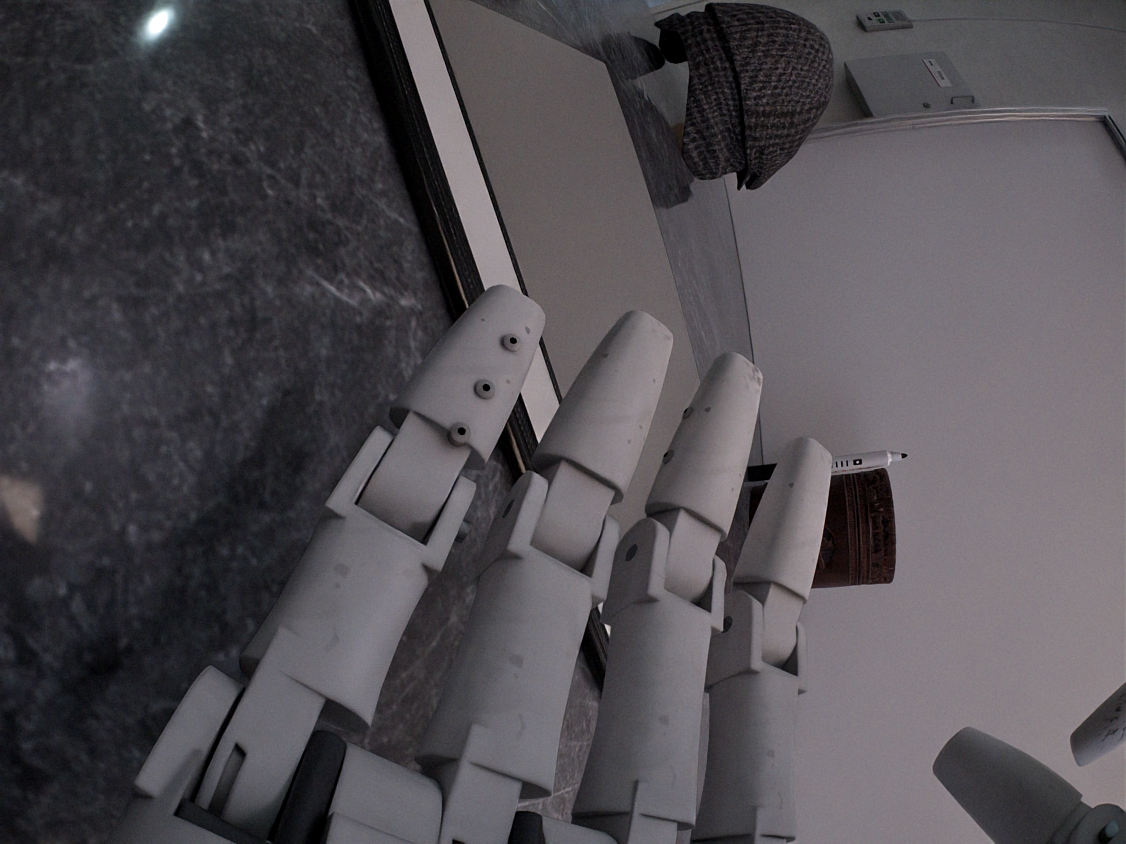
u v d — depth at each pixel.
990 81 1.117
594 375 0.079
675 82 0.536
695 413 0.089
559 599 0.060
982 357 0.513
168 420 0.066
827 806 0.464
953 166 0.570
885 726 0.466
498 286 0.073
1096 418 0.413
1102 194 0.429
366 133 0.108
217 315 0.075
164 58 0.059
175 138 0.065
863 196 0.634
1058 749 0.333
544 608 0.059
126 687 0.051
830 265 0.640
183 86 0.064
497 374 0.068
